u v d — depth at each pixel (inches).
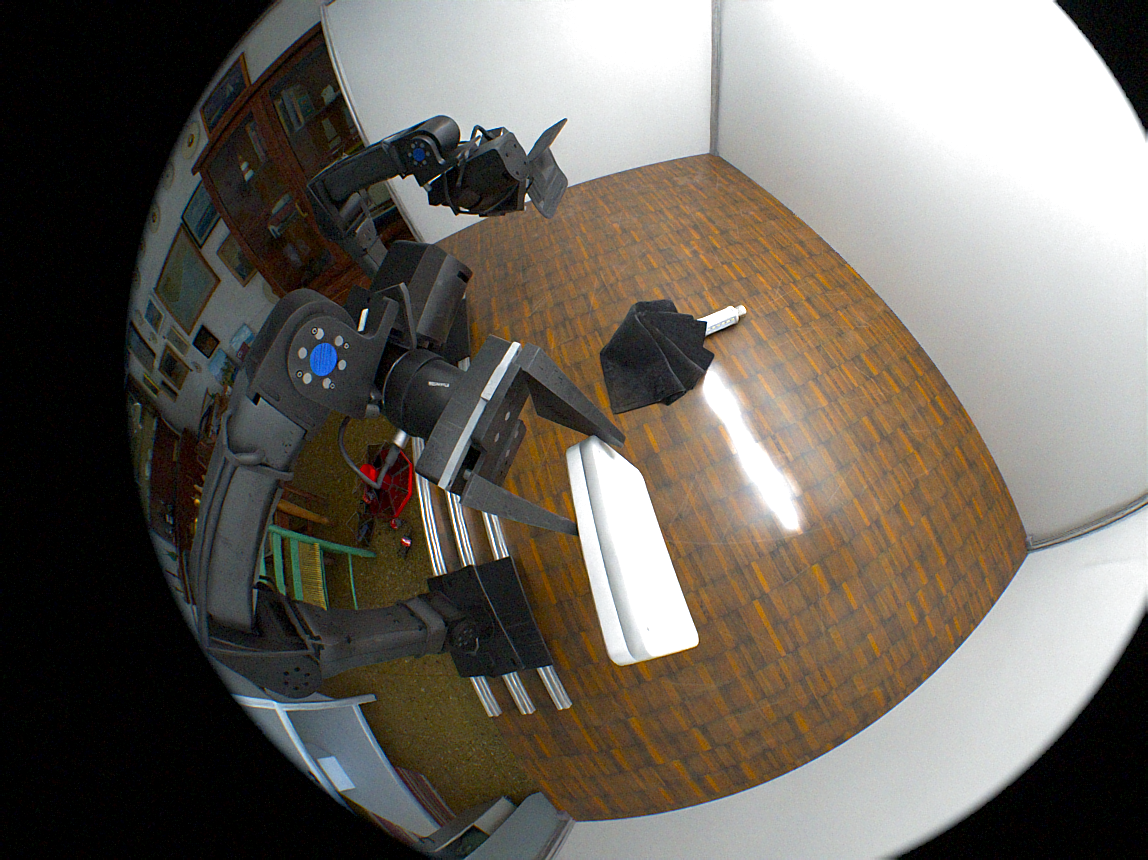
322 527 46.10
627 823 6.58
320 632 4.04
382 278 7.02
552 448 22.00
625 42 25.60
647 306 26.09
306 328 3.96
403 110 20.84
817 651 14.26
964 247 16.86
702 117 37.74
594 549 7.42
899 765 4.85
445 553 18.06
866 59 15.08
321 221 11.84
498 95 25.51
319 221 11.79
